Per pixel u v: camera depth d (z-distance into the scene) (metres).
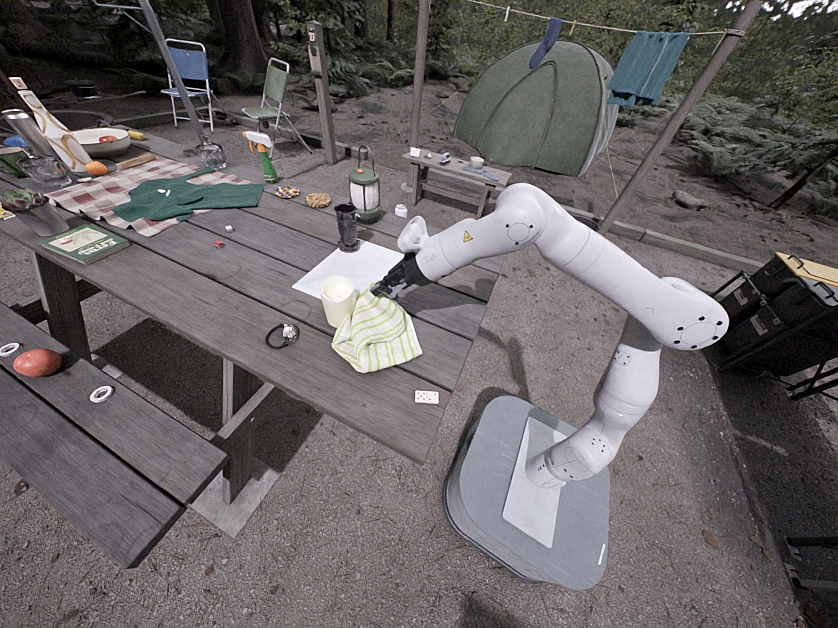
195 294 0.657
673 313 0.368
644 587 0.919
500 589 0.879
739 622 0.880
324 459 1.084
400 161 3.557
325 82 2.673
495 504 0.794
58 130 0.921
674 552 0.996
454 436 1.204
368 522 0.962
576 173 3.796
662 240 2.652
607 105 4.247
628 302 0.379
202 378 1.256
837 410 1.537
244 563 0.854
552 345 1.640
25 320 0.886
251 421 0.822
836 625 0.895
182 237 0.804
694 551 1.004
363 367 0.542
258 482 1.003
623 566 0.953
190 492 0.629
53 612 0.737
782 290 1.537
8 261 1.615
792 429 1.413
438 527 0.975
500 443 0.918
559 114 3.594
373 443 1.143
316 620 0.789
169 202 0.880
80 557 0.817
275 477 1.020
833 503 1.175
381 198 2.753
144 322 1.429
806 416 1.485
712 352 1.753
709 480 1.189
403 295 0.737
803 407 1.526
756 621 0.885
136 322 1.423
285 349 0.580
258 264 0.759
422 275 0.452
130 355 1.292
